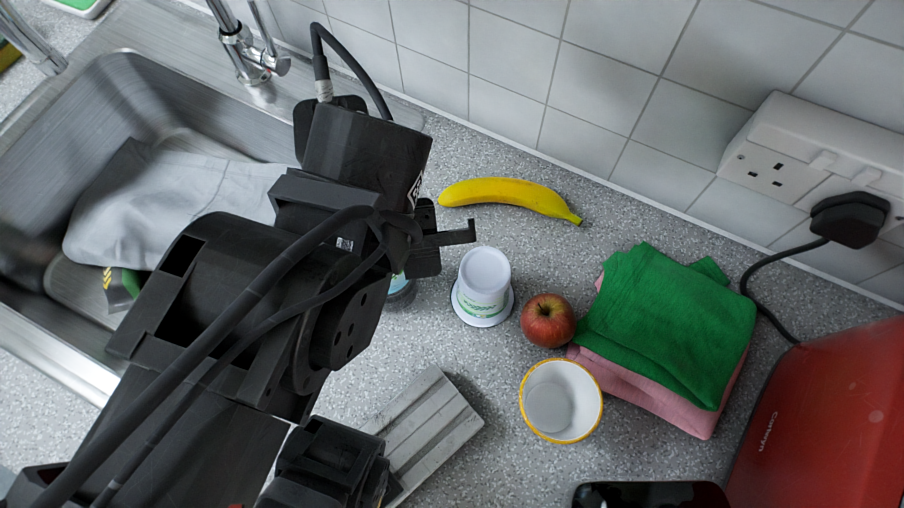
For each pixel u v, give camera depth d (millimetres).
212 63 761
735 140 491
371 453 398
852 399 419
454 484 549
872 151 417
